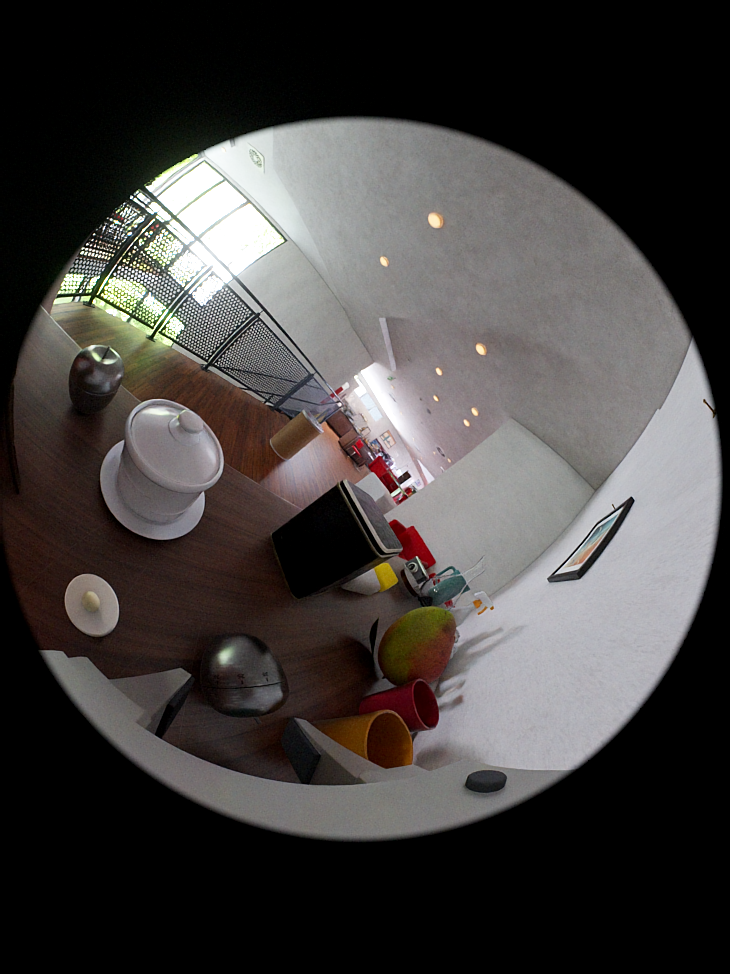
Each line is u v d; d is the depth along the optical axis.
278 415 3.601
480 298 1.027
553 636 0.186
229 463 1.561
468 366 2.117
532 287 0.569
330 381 5.249
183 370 1.470
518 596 0.672
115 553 0.067
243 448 1.903
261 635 0.139
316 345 4.400
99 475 0.073
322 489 3.272
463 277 0.965
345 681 0.163
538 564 0.978
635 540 0.139
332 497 0.231
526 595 0.586
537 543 1.301
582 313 0.396
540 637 0.221
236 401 2.323
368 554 0.194
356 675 0.183
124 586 0.062
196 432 0.113
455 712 0.157
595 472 1.024
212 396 1.822
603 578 0.181
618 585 0.119
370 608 0.341
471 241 0.594
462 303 1.240
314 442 4.783
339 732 0.082
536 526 1.372
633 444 0.512
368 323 3.402
